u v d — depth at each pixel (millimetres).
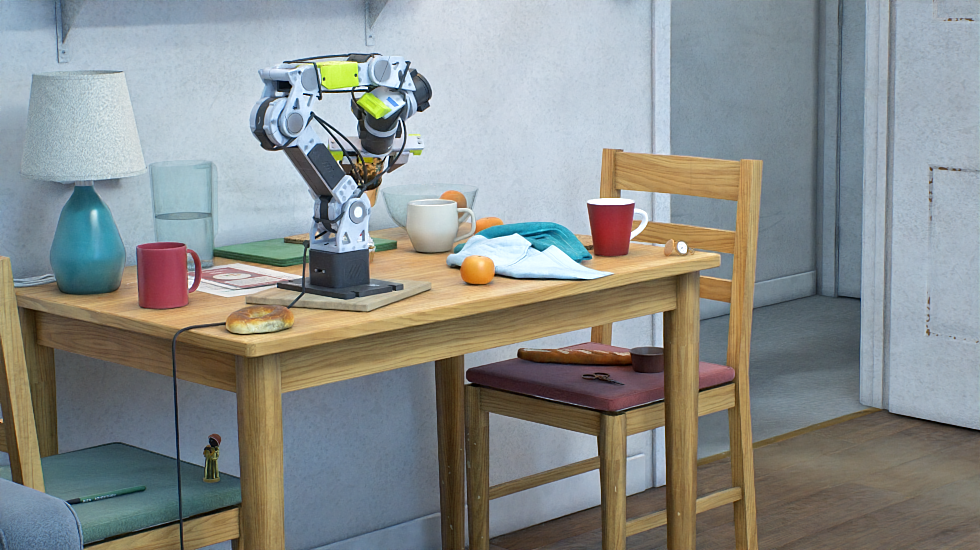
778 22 6951
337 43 3827
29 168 3151
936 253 5195
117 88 3164
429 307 3039
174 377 2876
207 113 3621
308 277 3209
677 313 3532
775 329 6620
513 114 4200
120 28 3466
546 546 4217
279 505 2892
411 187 4009
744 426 3890
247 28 3666
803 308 7004
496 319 3199
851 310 6950
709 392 3810
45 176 3129
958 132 5089
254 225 3728
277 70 3005
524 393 3762
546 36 4248
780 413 5407
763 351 6255
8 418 2733
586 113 4367
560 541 4252
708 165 3915
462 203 3814
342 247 3092
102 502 2938
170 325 2923
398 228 3942
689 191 3966
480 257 3242
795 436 5145
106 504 2926
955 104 5085
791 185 7111
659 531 4315
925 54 5136
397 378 4039
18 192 3354
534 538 4277
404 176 3992
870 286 5421
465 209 3609
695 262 3483
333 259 3091
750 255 3844
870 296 5425
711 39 6692
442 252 3609
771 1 6908
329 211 3097
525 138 4235
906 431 5183
